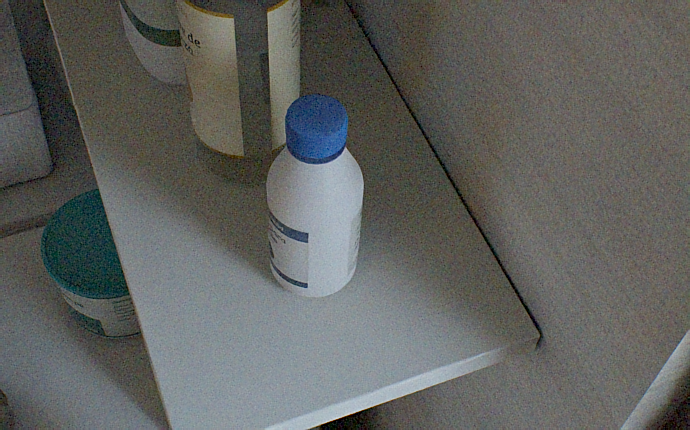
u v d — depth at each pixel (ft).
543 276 1.876
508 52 1.753
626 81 1.413
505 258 2.032
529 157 1.790
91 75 2.368
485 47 1.840
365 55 2.443
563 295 1.814
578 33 1.503
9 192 4.143
